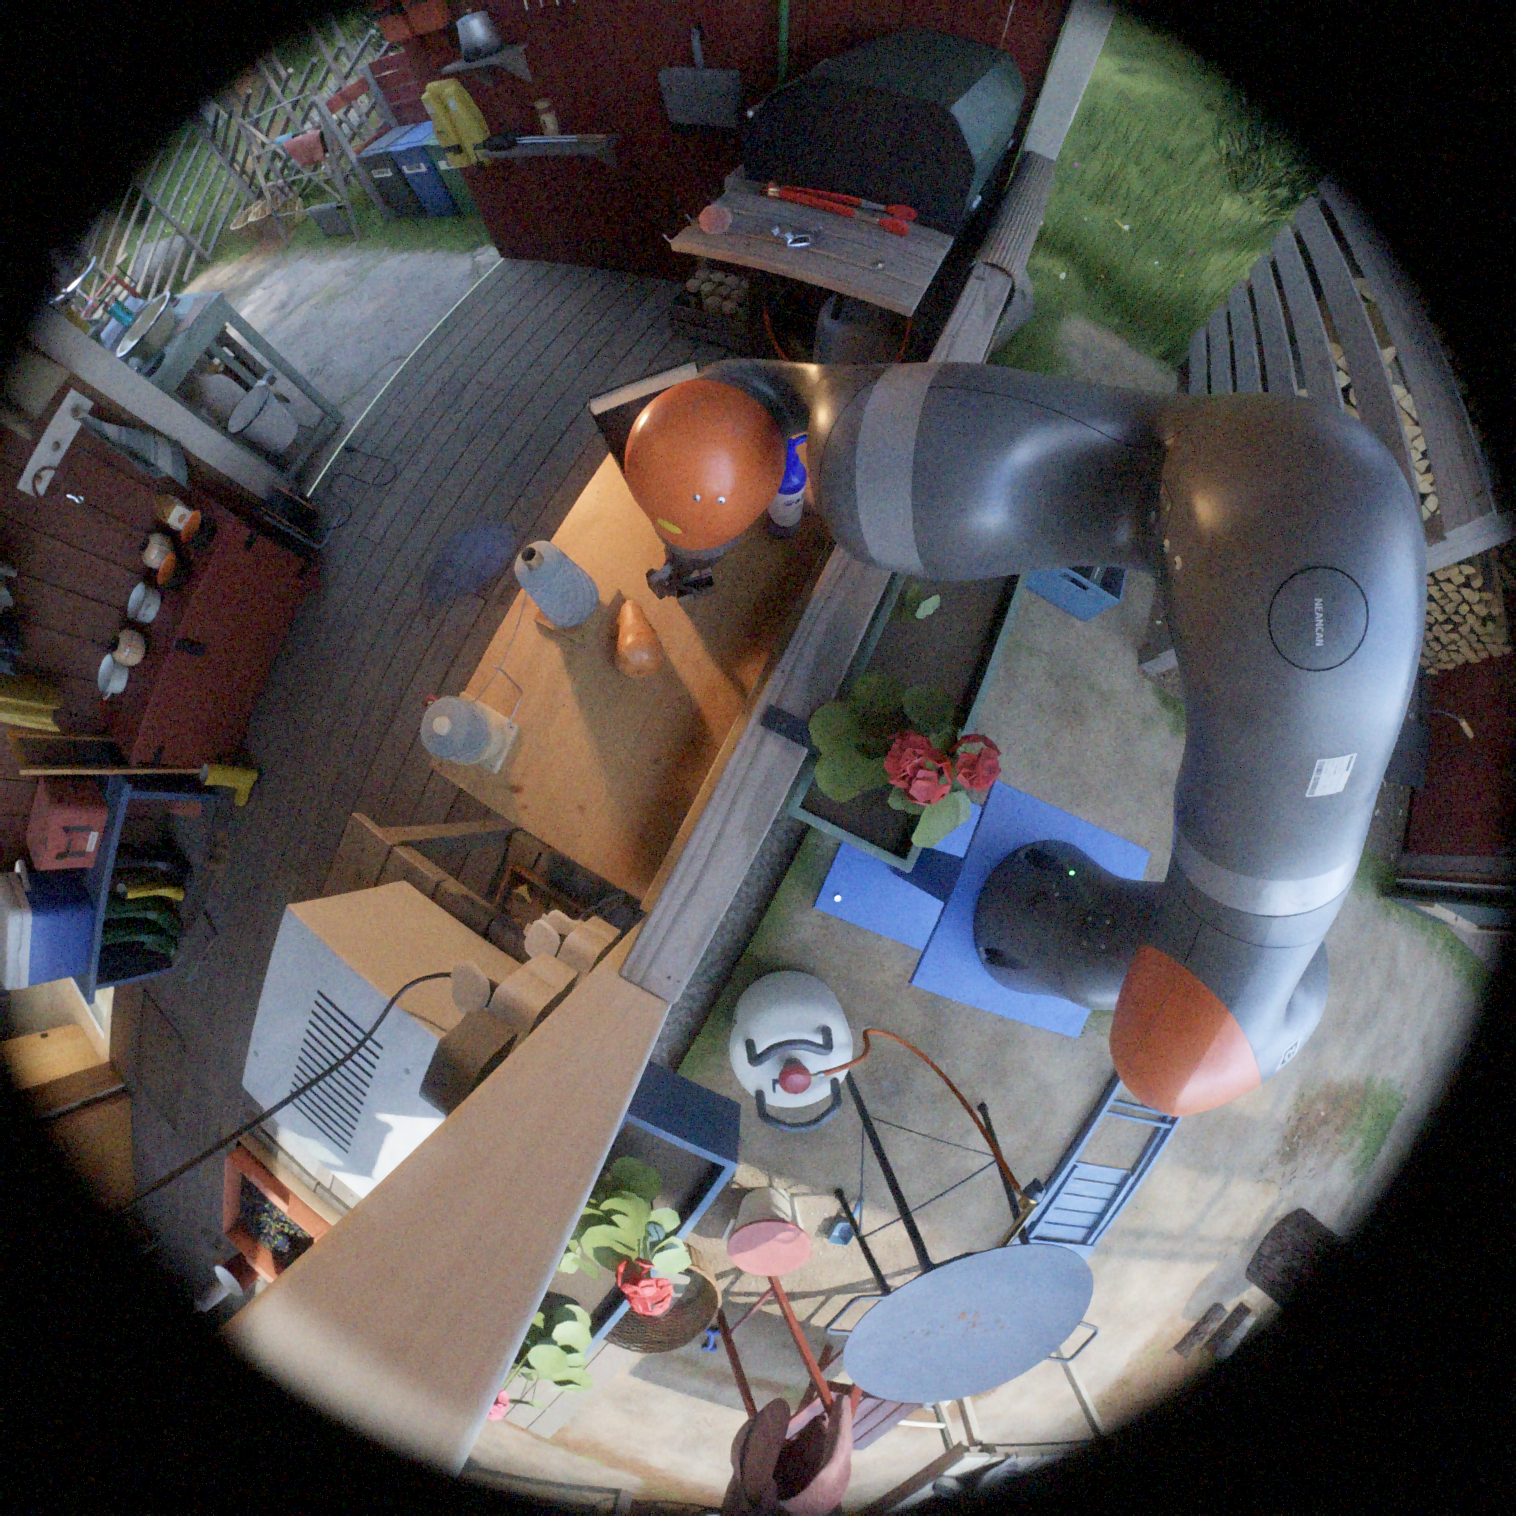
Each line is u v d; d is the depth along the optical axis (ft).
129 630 3.221
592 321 5.583
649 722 2.277
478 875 4.529
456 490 5.237
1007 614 1.875
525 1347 1.269
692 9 2.057
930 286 2.455
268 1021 1.285
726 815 1.648
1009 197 2.118
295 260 6.847
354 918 1.559
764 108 1.707
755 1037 3.342
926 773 1.248
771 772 1.663
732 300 4.845
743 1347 3.457
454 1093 0.871
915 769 1.258
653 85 2.893
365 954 1.417
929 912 4.245
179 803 4.493
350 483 5.400
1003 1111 3.888
